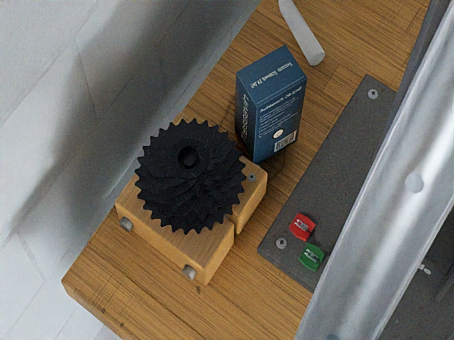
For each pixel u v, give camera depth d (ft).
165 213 2.430
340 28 3.015
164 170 2.435
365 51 2.971
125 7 2.746
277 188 2.741
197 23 3.426
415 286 2.550
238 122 2.697
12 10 2.169
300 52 2.972
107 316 2.560
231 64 2.953
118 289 2.597
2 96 2.330
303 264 2.571
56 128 2.730
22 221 2.832
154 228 2.525
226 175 2.463
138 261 2.636
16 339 3.318
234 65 2.951
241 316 2.555
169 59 3.326
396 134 0.662
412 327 2.494
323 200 2.678
